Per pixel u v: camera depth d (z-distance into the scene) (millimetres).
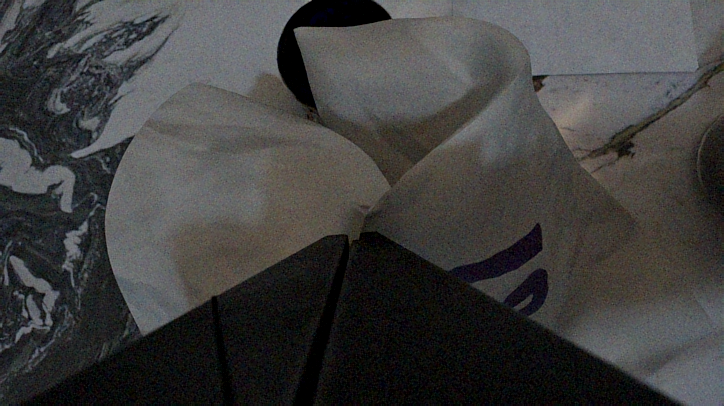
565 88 252
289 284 65
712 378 231
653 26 248
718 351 231
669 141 243
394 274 66
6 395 273
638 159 245
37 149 284
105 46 285
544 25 255
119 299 270
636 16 250
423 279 62
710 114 242
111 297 270
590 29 252
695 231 238
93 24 287
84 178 279
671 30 246
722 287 234
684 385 232
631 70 247
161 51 280
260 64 272
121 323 268
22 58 292
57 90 286
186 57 278
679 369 233
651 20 248
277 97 269
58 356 271
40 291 276
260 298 59
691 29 245
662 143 244
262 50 273
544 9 256
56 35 290
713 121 242
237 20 276
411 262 73
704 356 232
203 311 55
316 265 77
